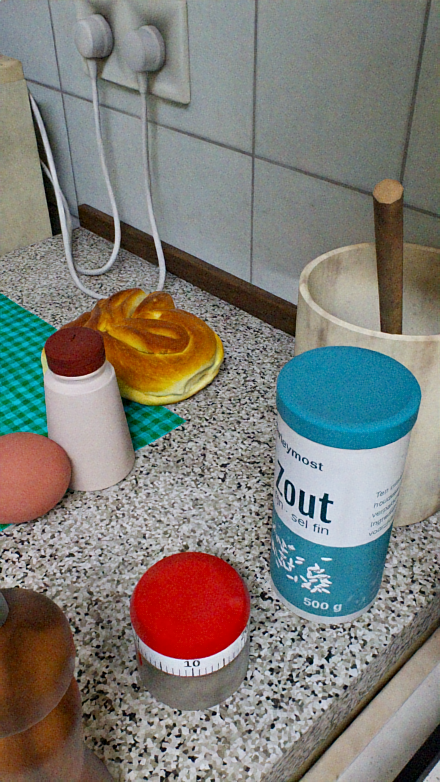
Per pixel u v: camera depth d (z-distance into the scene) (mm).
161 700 365
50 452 449
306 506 353
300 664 386
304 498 351
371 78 491
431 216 503
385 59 477
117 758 347
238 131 607
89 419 460
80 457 475
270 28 537
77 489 491
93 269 764
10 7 786
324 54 511
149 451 526
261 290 665
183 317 584
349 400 331
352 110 514
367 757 387
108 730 358
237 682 367
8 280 746
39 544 456
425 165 489
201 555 372
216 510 478
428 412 402
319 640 397
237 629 342
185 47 604
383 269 312
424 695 415
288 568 392
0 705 218
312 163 562
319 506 348
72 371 442
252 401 573
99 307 608
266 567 439
